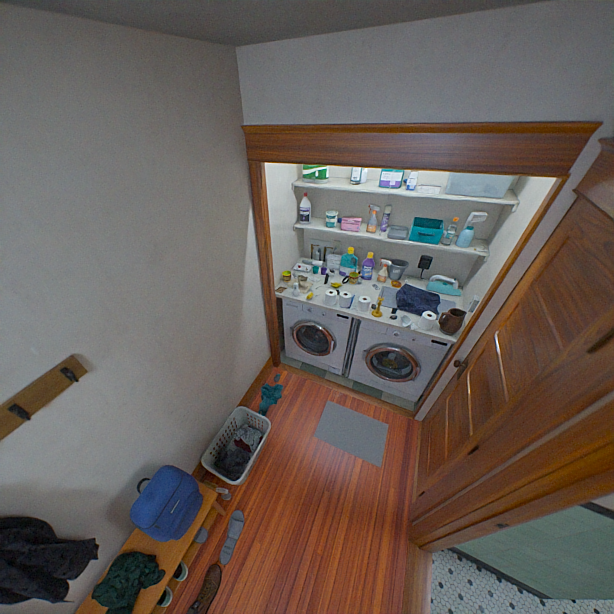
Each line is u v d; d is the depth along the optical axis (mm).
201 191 1277
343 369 2696
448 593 1537
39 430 900
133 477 1381
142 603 1252
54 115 719
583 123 878
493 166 1065
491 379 1284
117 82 833
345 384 2670
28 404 832
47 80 688
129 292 1070
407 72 1024
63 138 749
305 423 2370
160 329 1276
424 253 2277
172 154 1080
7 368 774
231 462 1992
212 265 1504
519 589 1537
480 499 1039
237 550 1723
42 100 690
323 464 2101
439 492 1450
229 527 1767
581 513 913
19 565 822
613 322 703
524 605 1489
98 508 1224
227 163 1391
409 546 1701
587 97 870
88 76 763
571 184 1011
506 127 969
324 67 1128
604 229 834
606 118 879
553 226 1111
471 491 1123
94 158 832
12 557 798
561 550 1111
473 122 1016
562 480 755
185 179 1172
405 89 1056
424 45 961
